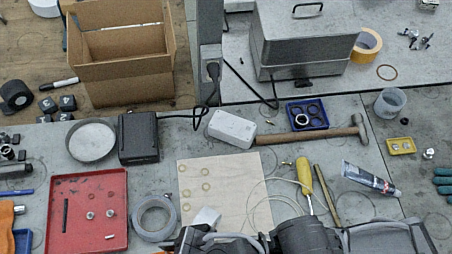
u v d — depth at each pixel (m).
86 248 1.079
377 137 1.267
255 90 1.346
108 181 1.173
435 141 1.265
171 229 1.081
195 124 1.276
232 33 1.468
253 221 1.122
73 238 1.091
